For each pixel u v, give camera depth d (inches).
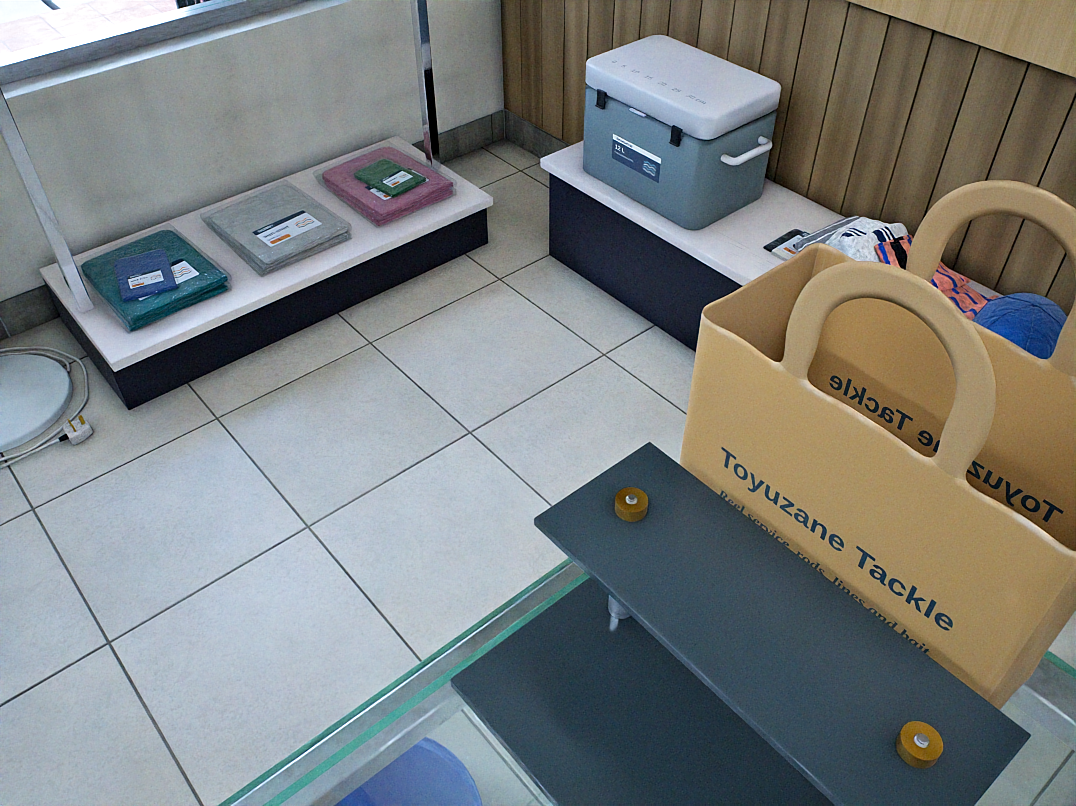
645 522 19.48
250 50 88.28
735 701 16.47
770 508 19.72
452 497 72.65
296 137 96.61
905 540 16.98
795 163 82.60
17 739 58.03
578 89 101.08
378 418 79.22
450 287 93.06
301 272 84.31
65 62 80.75
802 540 19.36
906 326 19.67
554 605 22.41
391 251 90.30
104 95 81.61
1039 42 61.18
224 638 63.37
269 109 92.87
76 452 76.39
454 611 64.92
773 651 17.20
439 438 77.43
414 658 62.20
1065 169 64.45
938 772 15.50
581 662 21.27
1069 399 17.48
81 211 85.76
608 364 84.29
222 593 66.09
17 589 66.39
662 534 19.24
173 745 57.73
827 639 17.39
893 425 21.23
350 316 89.65
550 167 87.94
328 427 78.44
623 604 18.09
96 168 84.56
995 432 19.13
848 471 17.33
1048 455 18.39
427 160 97.38
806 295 16.14
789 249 76.32
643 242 84.07
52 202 83.56
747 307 19.90
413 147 101.60
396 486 73.51
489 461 75.47
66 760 57.02
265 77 90.76
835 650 17.21
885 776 15.45
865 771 15.52
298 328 87.70
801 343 16.77
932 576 16.86
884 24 70.01
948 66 67.62
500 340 86.88
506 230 100.71
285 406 80.37
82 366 84.00
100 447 76.80
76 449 76.64
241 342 84.13
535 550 68.81
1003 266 71.48
